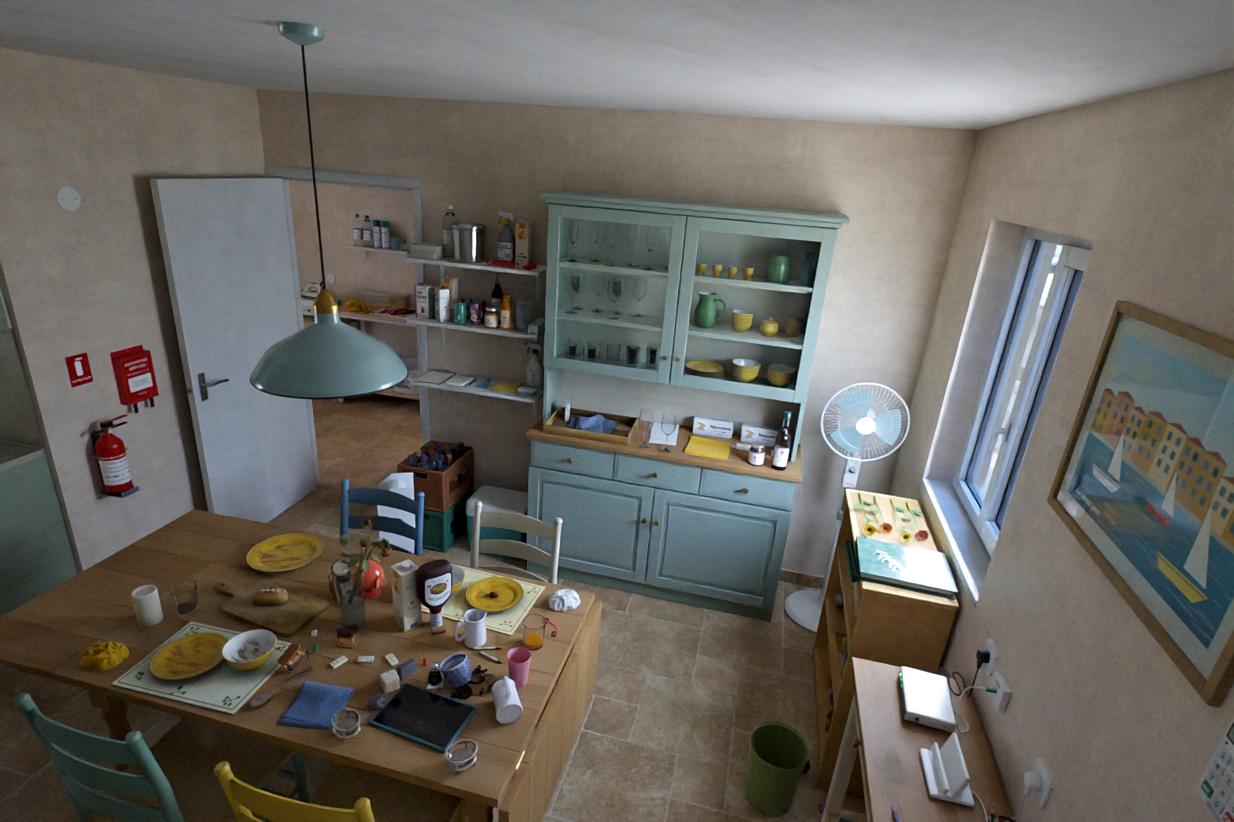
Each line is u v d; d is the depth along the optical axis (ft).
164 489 11.530
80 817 6.061
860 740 6.056
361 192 19.298
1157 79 4.676
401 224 19.339
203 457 11.703
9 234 8.609
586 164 11.161
